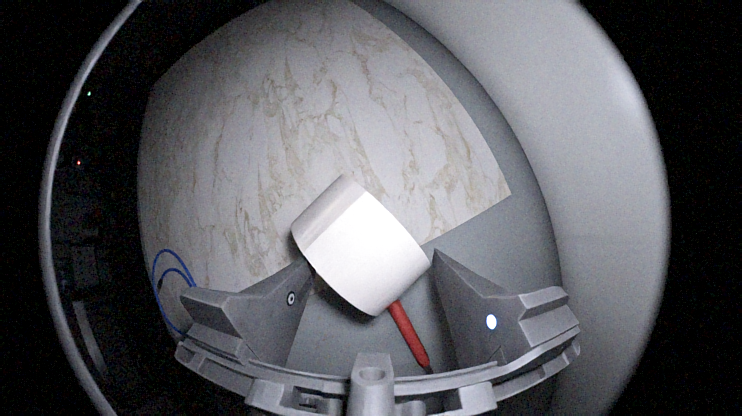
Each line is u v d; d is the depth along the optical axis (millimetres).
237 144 208
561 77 71
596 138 66
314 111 203
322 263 100
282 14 224
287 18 222
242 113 210
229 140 209
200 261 204
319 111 203
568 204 138
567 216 144
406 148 195
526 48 87
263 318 70
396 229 99
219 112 214
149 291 1085
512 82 139
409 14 198
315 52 210
